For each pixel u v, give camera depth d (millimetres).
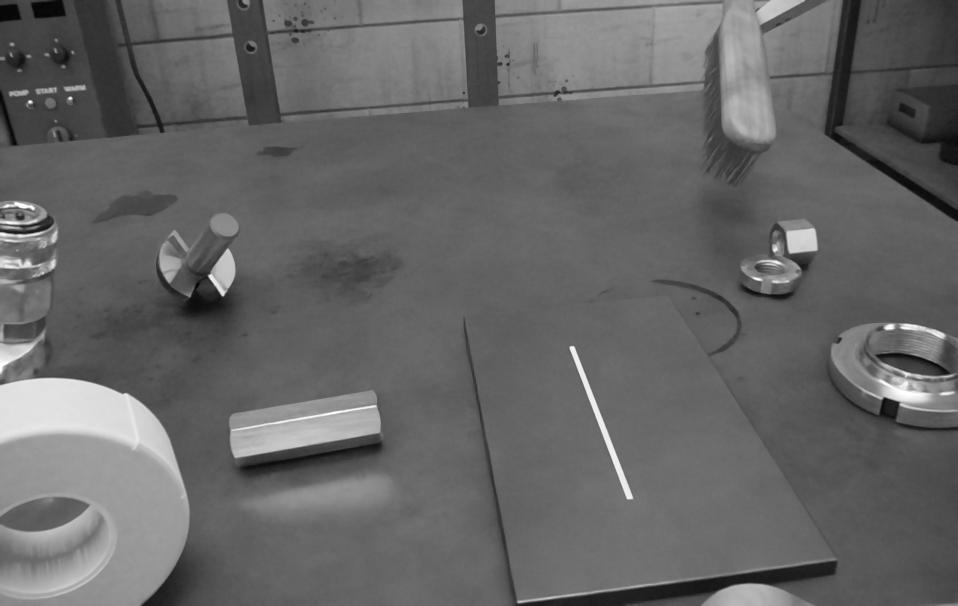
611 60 2553
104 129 1638
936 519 238
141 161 561
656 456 261
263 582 230
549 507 243
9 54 1535
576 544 230
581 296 367
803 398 293
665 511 239
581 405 287
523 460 262
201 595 226
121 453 198
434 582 228
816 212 435
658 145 540
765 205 446
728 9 505
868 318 339
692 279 376
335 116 2534
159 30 2358
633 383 297
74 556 213
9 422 187
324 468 272
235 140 592
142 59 2388
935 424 273
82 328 362
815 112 2711
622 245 411
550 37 2499
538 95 2581
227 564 236
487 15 2123
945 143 2327
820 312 345
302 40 2419
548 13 2469
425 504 255
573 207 456
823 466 261
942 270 372
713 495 244
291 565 235
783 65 2624
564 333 329
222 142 590
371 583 228
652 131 566
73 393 203
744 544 227
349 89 2501
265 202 483
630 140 551
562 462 261
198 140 597
